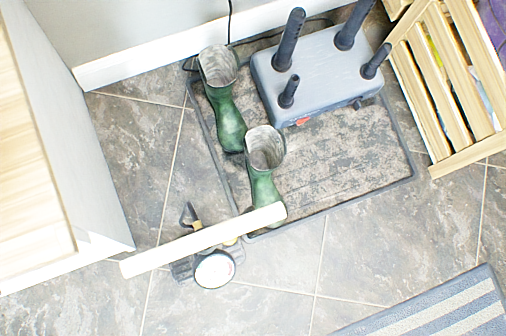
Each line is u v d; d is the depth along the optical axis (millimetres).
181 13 1365
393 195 1583
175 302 1494
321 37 1520
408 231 1571
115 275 1493
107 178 1431
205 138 1549
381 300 1536
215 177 1553
